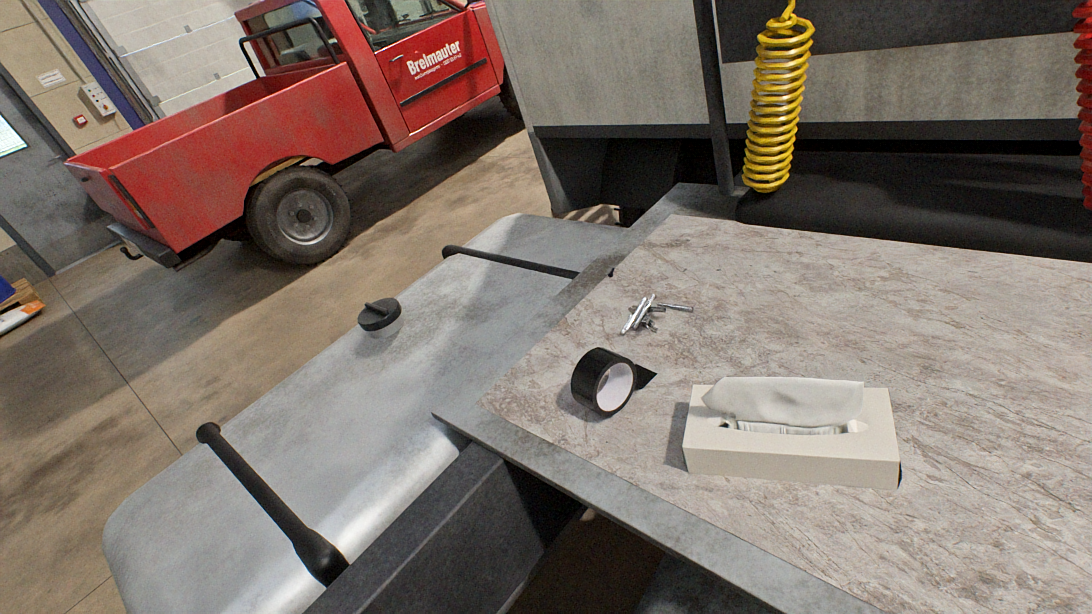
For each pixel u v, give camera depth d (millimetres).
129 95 6569
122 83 6502
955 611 541
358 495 960
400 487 971
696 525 689
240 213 3857
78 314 5100
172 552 973
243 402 3112
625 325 1014
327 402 1192
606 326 1051
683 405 844
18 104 6006
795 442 676
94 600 2263
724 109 1213
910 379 764
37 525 2770
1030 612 524
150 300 4842
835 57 1107
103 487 2861
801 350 862
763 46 990
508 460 881
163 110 6779
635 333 1010
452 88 4855
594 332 1047
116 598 2237
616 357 835
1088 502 582
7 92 5930
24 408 3868
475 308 1318
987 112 1004
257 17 5030
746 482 713
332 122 4177
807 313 922
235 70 7231
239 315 4053
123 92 6524
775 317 937
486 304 1318
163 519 1048
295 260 4214
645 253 1213
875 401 689
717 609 738
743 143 2449
